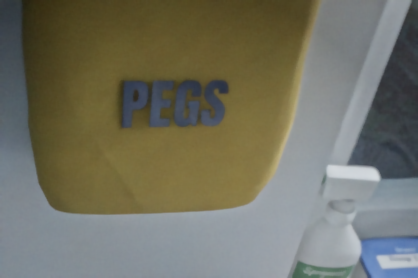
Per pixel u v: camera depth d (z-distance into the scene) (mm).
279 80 388
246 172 439
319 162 536
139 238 573
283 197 561
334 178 619
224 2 341
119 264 595
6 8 395
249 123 406
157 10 338
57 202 442
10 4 394
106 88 370
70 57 355
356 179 620
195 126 401
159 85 370
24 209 525
